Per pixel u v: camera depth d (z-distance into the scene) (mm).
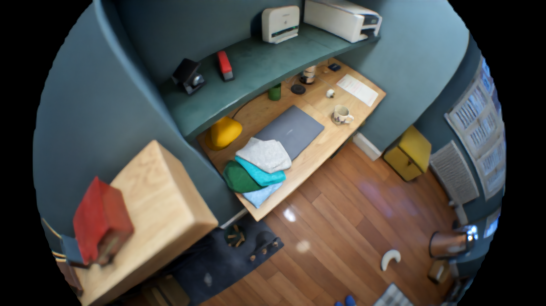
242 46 534
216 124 473
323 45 532
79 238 104
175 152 330
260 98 919
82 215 124
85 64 72
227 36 524
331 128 815
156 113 229
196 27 409
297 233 1266
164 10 275
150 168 231
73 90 74
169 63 449
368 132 1366
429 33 354
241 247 1216
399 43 598
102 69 103
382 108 1070
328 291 1016
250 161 660
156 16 273
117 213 164
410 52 574
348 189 1405
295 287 1060
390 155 1361
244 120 852
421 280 849
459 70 481
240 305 989
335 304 925
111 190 180
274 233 1274
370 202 1336
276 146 736
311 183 1447
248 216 1330
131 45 262
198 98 411
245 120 852
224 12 423
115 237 145
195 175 453
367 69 957
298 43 535
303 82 953
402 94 833
